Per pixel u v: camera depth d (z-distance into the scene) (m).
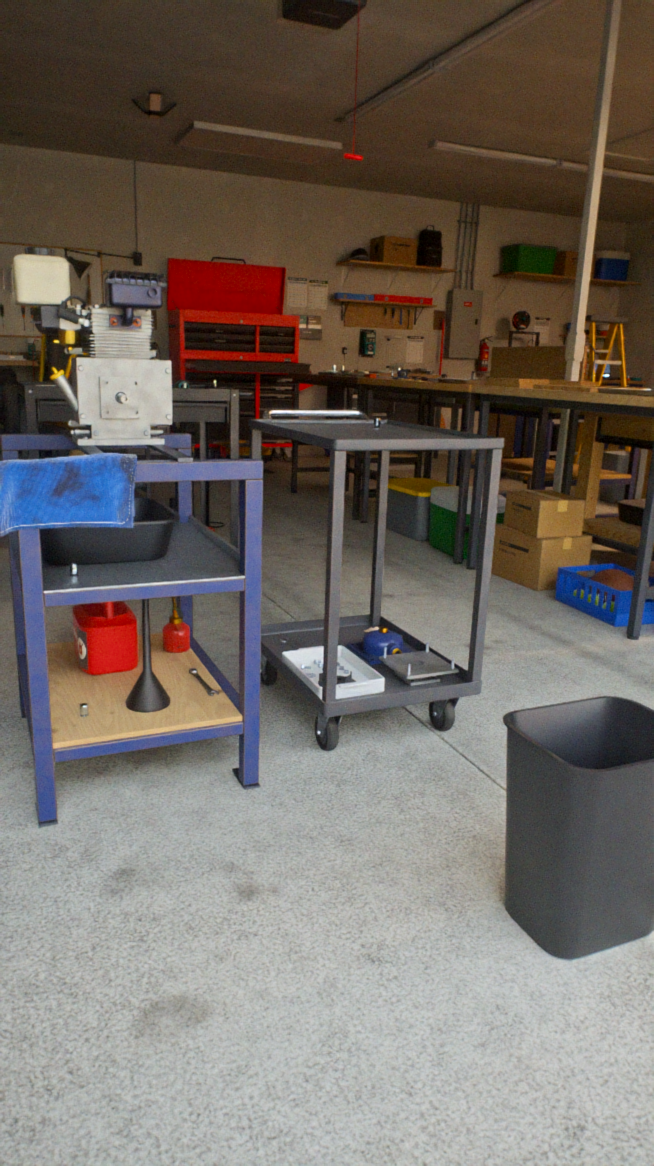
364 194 8.197
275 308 8.117
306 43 4.483
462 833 1.742
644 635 3.104
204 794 1.864
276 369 7.340
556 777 1.292
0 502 1.491
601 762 1.550
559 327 9.532
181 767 1.983
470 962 1.364
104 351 1.792
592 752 1.539
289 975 1.322
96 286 7.410
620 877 1.350
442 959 1.369
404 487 4.681
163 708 1.877
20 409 3.498
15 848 1.636
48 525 1.567
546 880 1.356
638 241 9.400
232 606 3.296
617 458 6.129
